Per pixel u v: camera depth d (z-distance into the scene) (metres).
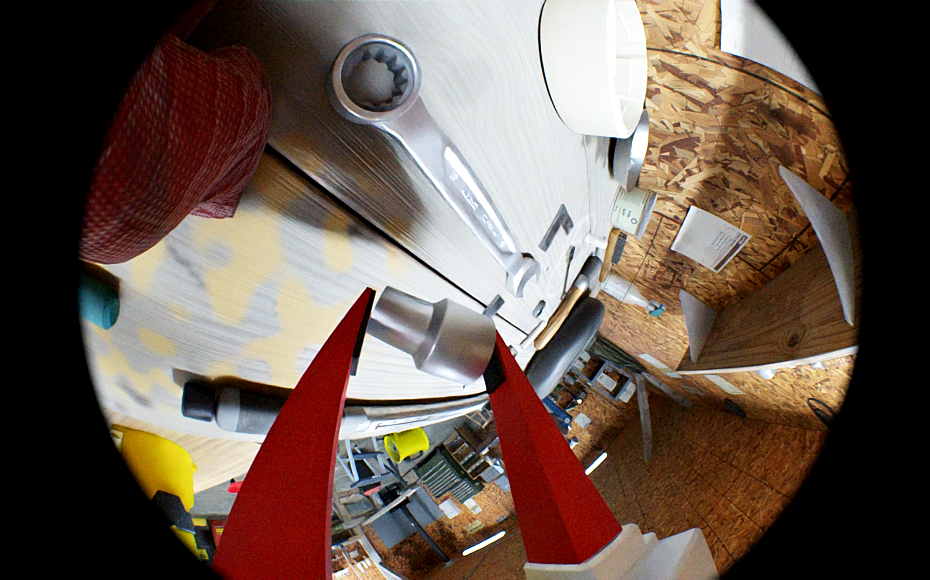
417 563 2.128
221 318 0.062
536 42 0.099
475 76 0.094
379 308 0.067
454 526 3.026
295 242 0.080
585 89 0.108
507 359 0.077
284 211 0.071
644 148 0.288
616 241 0.490
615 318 1.358
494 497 3.152
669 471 0.980
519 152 0.148
